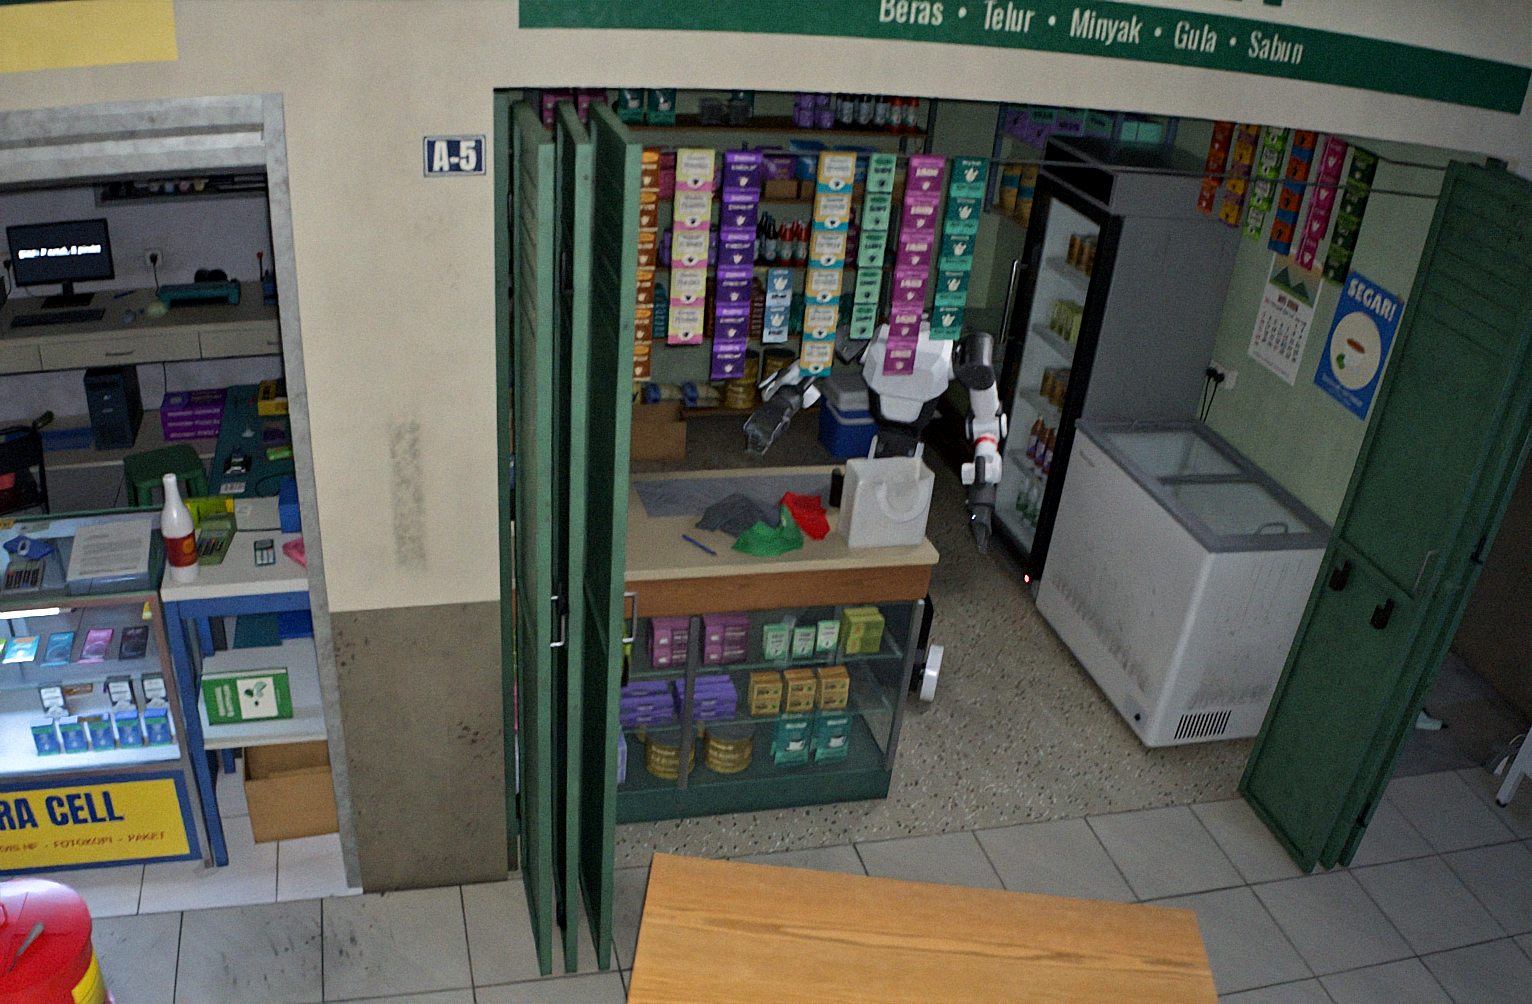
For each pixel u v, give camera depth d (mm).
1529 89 2905
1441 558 3261
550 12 2441
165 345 5299
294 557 3329
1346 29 2738
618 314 2461
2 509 4554
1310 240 3655
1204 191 4135
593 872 3554
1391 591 3461
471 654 3319
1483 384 3042
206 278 5563
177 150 2485
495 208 2697
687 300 3130
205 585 3236
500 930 3643
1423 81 2847
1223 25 2691
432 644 3277
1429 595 3333
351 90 2458
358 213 2609
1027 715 4600
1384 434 3433
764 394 4179
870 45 2601
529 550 2979
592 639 3213
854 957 2277
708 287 6062
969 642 4969
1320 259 4081
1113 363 4628
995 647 4950
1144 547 4315
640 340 3170
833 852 3971
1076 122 5027
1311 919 3808
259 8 2325
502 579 3247
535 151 2265
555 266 2758
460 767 3526
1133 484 4342
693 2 2481
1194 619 4102
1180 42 2701
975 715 4584
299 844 3880
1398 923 3802
